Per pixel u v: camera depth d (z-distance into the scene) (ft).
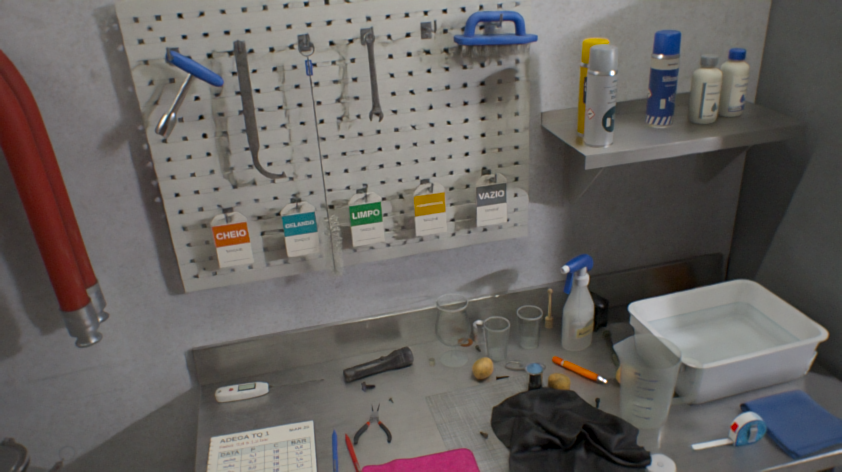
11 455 4.165
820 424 4.378
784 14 4.876
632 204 5.462
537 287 5.539
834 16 4.461
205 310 4.972
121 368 5.011
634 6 4.754
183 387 5.204
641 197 5.453
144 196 4.512
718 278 5.945
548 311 5.529
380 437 4.561
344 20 4.242
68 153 4.285
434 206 4.810
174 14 4.002
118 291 4.752
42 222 3.891
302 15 4.169
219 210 4.572
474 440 4.479
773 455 4.215
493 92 4.674
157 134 4.267
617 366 5.083
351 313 5.276
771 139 4.622
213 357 5.094
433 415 4.718
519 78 4.677
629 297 5.798
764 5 4.987
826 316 4.938
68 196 4.196
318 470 4.329
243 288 4.968
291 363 5.279
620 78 4.964
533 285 5.572
